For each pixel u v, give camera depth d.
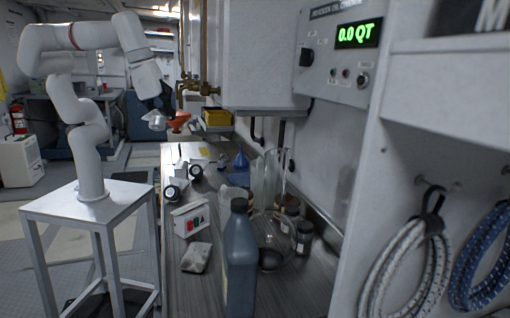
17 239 2.001
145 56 0.767
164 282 0.608
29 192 2.682
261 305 0.578
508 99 0.233
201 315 0.547
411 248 0.427
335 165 0.765
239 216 0.532
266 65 0.762
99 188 1.129
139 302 1.539
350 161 0.701
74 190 1.198
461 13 0.291
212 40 0.861
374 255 0.479
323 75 0.602
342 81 0.538
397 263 0.436
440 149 0.444
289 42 0.761
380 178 0.419
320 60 0.610
